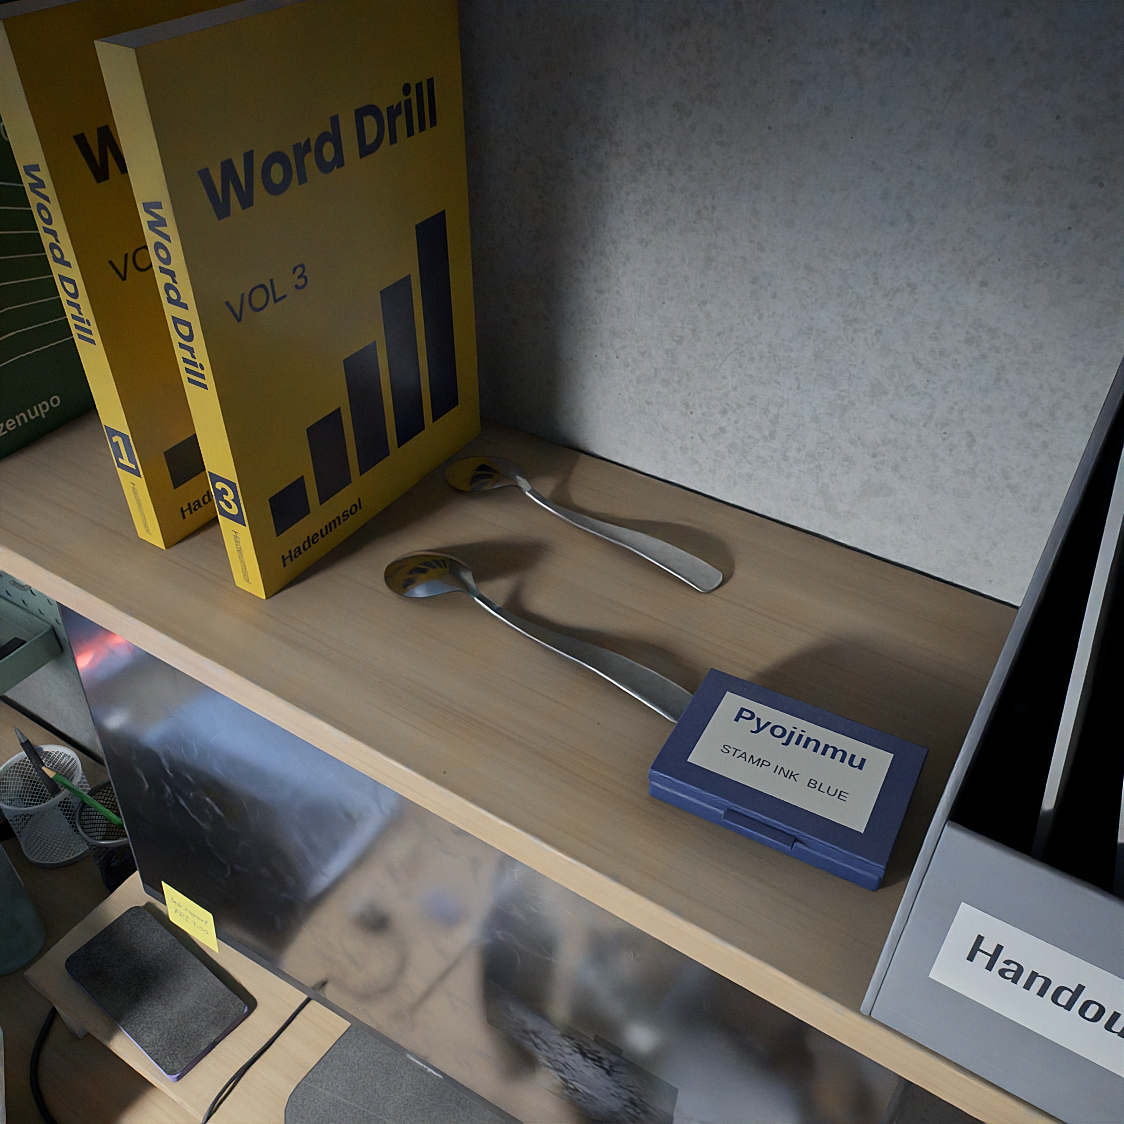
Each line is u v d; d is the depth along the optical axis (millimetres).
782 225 400
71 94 349
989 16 326
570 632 420
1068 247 350
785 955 315
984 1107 291
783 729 362
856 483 446
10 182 467
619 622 425
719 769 349
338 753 389
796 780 345
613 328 471
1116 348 359
